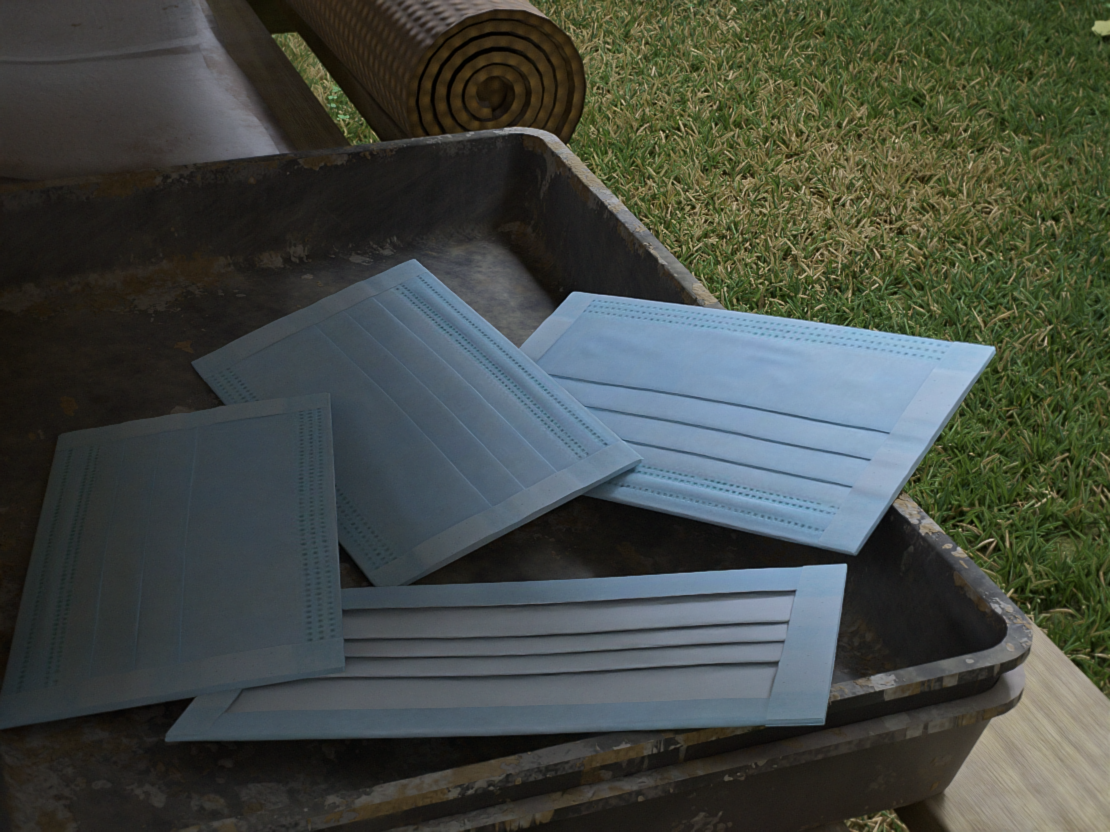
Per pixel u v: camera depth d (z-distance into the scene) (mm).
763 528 589
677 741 485
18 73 993
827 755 507
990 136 1494
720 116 1526
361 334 721
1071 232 1351
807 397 628
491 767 472
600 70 1610
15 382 719
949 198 1407
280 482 631
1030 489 1043
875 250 1318
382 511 632
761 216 1356
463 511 624
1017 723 586
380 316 729
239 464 645
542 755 476
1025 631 526
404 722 501
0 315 767
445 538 614
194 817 514
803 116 1537
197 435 669
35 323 761
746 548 632
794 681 492
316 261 817
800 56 1683
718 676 507
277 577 579
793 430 618
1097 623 933
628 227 754
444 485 636
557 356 696
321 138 989
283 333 734
